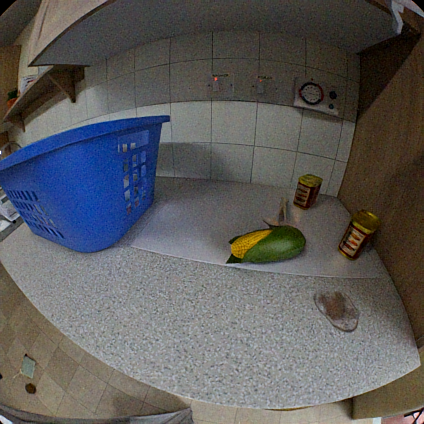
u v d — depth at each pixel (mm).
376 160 315
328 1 88
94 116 568
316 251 314
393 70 148
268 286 254
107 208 273
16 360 360
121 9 148
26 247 282
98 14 133
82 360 641
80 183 204
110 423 243
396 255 229
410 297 158
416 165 173
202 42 365
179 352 167
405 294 174
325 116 421
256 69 394
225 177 624
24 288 188
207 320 207
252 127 505
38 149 124
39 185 171
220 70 417
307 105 396
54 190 183
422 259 151
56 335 715
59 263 263
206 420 472
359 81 310
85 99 522
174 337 184
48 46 148
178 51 392
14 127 653
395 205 248
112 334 174
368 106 305
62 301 196
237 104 473
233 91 443
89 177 212
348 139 436
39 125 624
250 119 492
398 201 238
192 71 431
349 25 134
